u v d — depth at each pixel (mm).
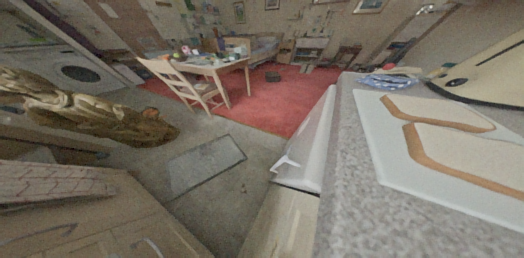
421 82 303
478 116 155
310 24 2736
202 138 1128
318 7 2451
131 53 2205
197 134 1174
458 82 211
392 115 177
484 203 87
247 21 3284
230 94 1912
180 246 441
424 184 99
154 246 349
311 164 173
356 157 129
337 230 83
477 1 632
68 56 1585
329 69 3016
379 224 84
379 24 2280
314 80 2377
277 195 377
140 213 486
